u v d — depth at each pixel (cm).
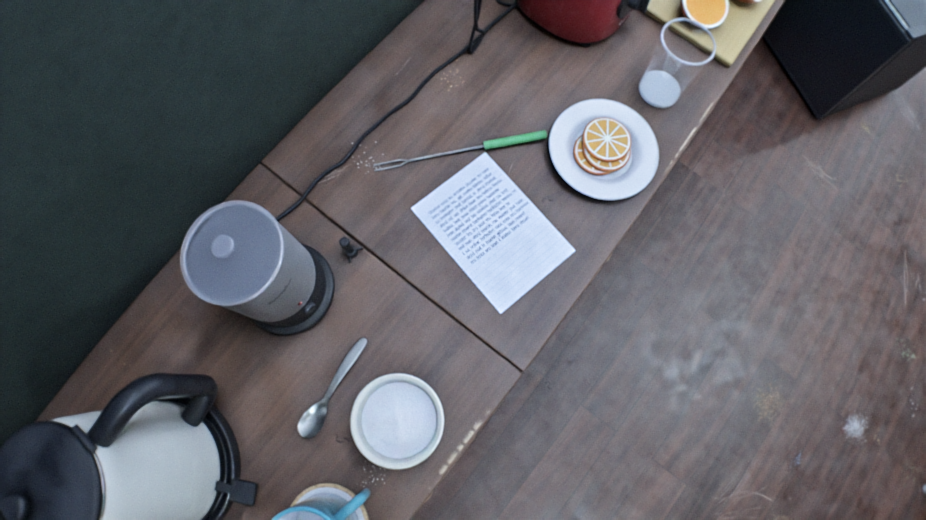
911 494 133.1
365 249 64.7
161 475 44.0
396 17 73.0
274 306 50.2
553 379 142.9
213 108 54.4
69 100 38.6
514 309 62.7
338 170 67.6
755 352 145.5
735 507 133.2
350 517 52.1
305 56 62.0
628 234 155.3
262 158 68.1
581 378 143.1
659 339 146.4
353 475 57.0
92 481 36.2
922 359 145.0
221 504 53.9
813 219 157.8
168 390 43.1
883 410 140.5
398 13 72.7
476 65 72.5
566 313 62.7
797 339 146.7
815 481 134.9
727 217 157.4
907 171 163.9
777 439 138.4
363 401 54.9
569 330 146.9
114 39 38.9
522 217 66.0
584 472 135.9
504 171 67.9
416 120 69.8
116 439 41.0
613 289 150.4
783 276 152.2
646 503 133.6
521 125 69.8
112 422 38.8
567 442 138.2
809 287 151.3
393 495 56.5
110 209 50.1
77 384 59.0
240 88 56.0
